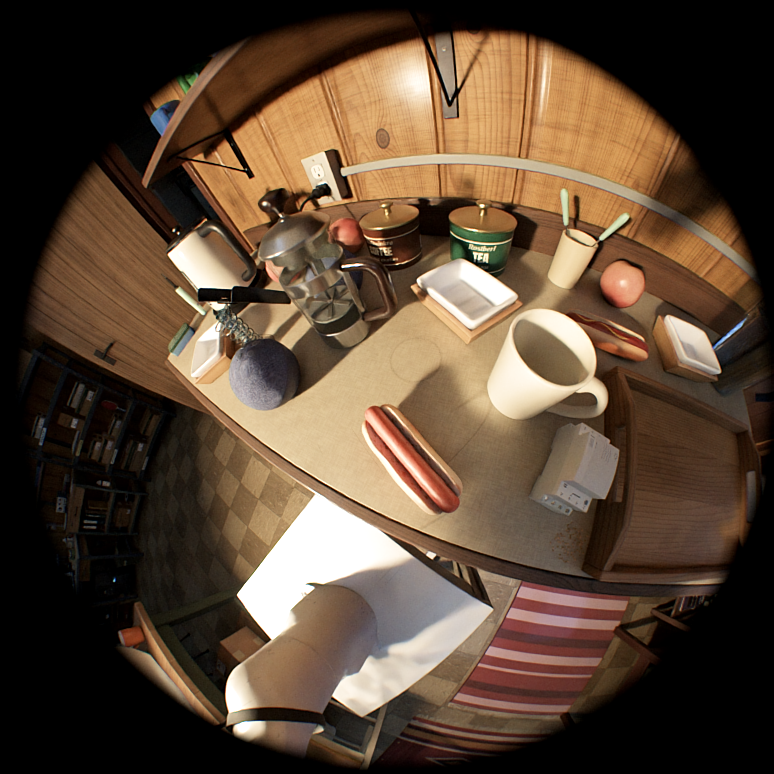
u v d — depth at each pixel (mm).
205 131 150
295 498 1075
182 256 256
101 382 849
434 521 182
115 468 1127
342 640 168
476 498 184
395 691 162
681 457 123
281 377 225
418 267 342
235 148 251
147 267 646
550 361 186
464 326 226
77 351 409
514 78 85
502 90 108
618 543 101
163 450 1467
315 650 134
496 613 642
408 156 248
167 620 305
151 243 603
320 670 111
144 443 1315
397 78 126
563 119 108
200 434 1427
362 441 230
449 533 174
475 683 453
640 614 360
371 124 208
